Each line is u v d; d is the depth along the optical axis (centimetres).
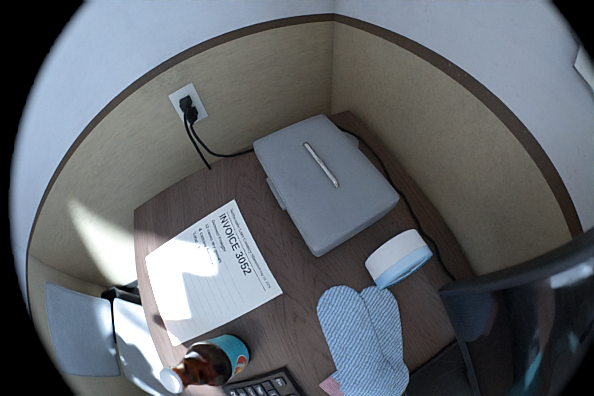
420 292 29.7
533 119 11.2
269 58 38.5
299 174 31.2
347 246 34.1
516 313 8.0
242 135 55.5
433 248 33.2
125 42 14.0
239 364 19.7
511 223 20.0
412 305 28.7
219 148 54.7
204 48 28.0
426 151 33.9
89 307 30.7
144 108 30.0
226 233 35.4
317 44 40.0
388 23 23.4
